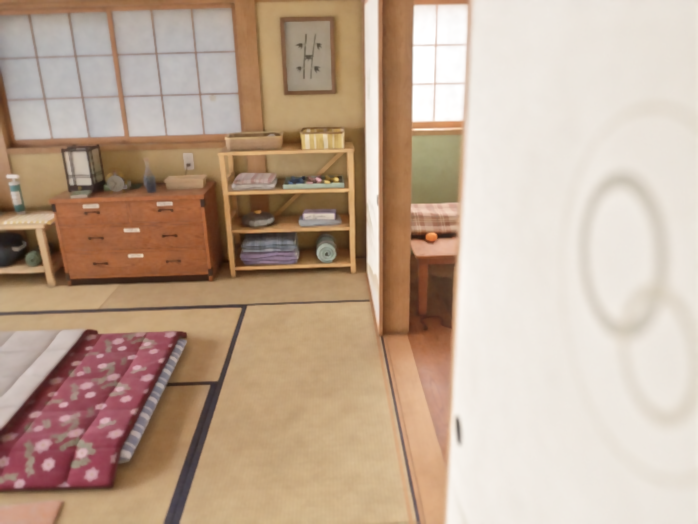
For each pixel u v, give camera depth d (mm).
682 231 402
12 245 4103
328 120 4176
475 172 977
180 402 2664
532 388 726
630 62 463
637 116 455
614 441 511
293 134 4199
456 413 1198
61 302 3798
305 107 4136
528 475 750
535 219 696
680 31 394
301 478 2168
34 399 2521
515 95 753
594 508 555
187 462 2263
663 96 418
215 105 4151
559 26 602
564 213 608
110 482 2113
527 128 713
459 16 4046
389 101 2833
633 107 461
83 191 3961
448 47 4116
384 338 3232
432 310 3576
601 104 516
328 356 3052
